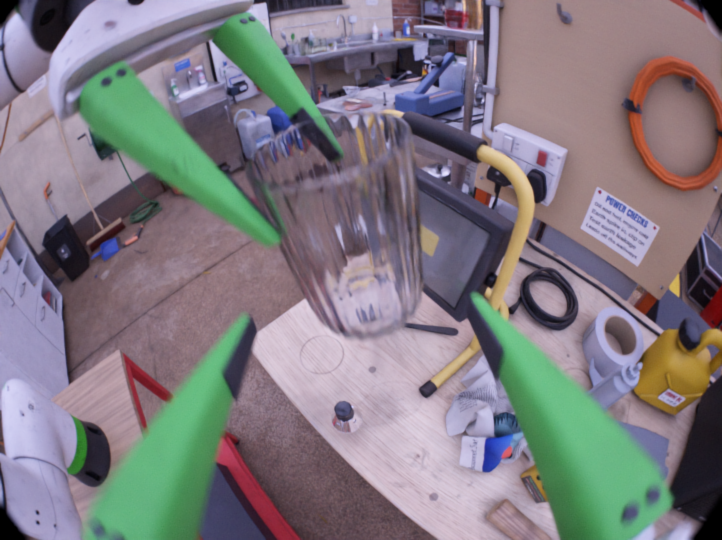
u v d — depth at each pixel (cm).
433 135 28.8
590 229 48.4
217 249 195.7
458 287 35.9
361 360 44.6
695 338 21.9
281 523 76.1
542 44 35.5
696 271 123.7
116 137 7.6
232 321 155.0
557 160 43.5
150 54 8.2
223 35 11.4
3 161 107.8
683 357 24.0
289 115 14.4
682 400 23.7
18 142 115.5
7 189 122.9
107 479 34.0
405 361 43.9
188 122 205.9
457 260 35.2
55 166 161.3
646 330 40.4
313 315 50.7
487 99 49.7
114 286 178.8
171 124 8.5
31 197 150.7
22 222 150.0
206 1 8.9
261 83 13.3
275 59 12.6
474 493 29.4
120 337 148.3
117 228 224.4
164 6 7.3
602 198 43.2
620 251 44.4
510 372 7.4
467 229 33.3
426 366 43.0
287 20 247.6
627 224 40.8
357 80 354.7
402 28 347.1
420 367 43.0
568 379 6.1
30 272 133.3
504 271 30.5
